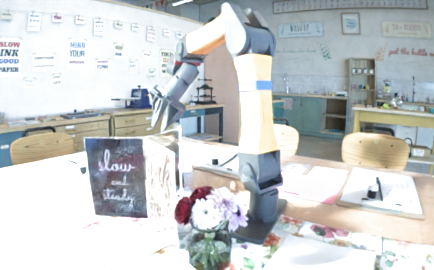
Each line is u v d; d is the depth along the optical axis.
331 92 5.399
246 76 0.494
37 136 1.118
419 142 3.763
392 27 4.248
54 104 2.466
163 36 3.653
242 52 0.480
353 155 1.207
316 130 5.211
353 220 0.473
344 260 0.335
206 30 0.598
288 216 0.524
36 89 2.271
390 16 4.241
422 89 4.027
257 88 0.478
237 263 0.370
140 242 0.422
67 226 0.445
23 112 2.174
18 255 0.317
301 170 0.830
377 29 4.493
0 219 0.412
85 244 0.392
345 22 4.929
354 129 2.662
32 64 2.193
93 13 2.692
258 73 0.480
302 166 0.874
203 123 4.618
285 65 6.048
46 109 2.393
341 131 5.220
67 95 2.586
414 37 3.964
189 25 4.068
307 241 0.403
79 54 2.638
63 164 0.832
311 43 5.545
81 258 0.352
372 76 4.727
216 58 4.297
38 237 0.385
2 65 1.919
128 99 2.976
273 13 6.010
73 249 0.373
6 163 1.651
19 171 0.720
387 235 0.392
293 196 0.629
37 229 0.411
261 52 0.501
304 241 0.405
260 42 0.481
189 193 0.657
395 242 0.360
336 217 0.497
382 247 0.356
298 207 0.564
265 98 0.488
